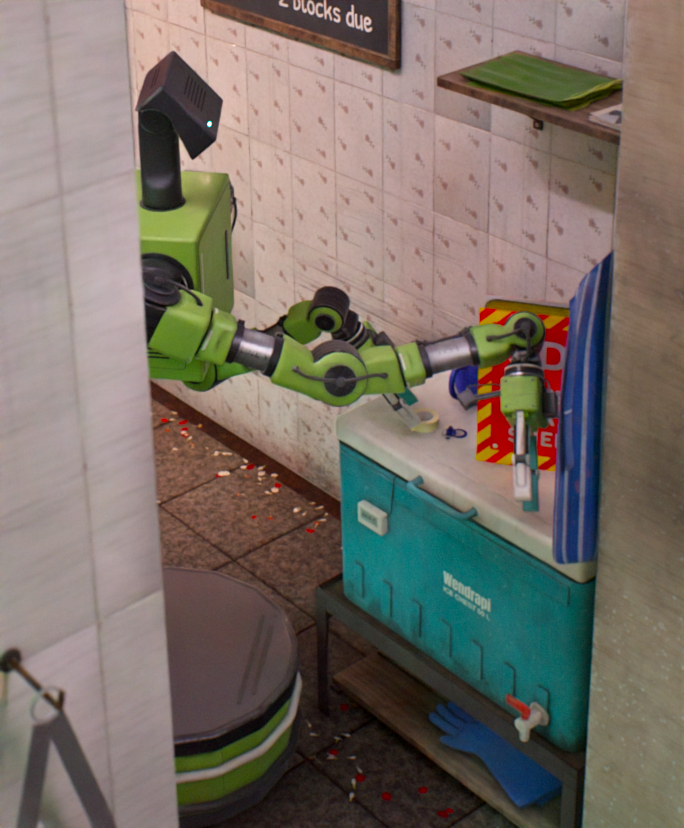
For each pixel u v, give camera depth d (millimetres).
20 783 1544
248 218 4020
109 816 1537
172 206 2756
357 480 3053
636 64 2138
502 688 2866
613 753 2539
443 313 3509
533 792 2978
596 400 2391
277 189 3887
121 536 1533
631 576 2401
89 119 1375
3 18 1296
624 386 2310
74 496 1484
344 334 2888
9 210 1351
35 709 1529
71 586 1513
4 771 1527
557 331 2736
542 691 2769
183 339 2577
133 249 1444
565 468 2426
